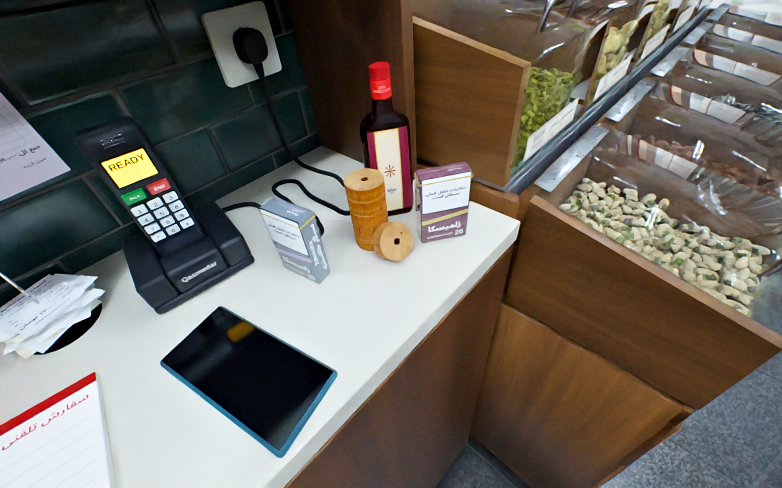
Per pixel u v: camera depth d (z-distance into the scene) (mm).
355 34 403
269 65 471
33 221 370
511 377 642
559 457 676
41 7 312
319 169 526
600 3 608
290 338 315
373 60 405
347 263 379
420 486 693
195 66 417
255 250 412
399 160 377
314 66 492
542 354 540
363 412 303
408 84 395
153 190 316
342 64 447
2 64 309
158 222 336
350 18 395
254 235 433
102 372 309
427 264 365
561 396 564
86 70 350
